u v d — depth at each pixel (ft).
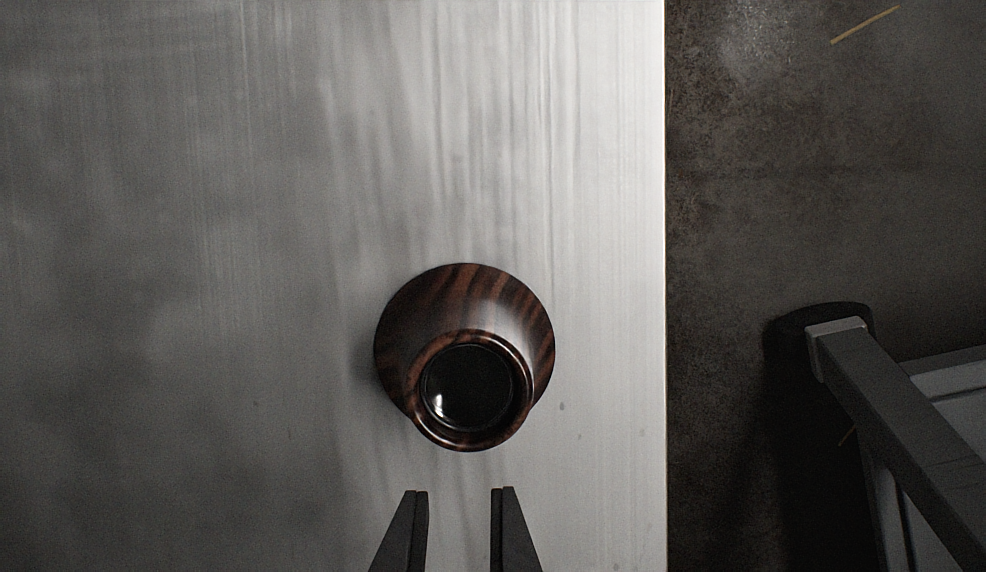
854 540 4.449
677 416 4.349
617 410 1.223
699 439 4.366
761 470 4.392
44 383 1.204
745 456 4.382
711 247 4.242
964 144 4.198
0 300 1.188
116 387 1.207
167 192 1.173
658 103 1.169
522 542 0.893
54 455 1.218
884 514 3.704
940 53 4.140
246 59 1.153
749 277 4.264
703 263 4.251
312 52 1.153
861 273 4.271
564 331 1.207
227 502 1.231
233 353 1.203
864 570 4.471
